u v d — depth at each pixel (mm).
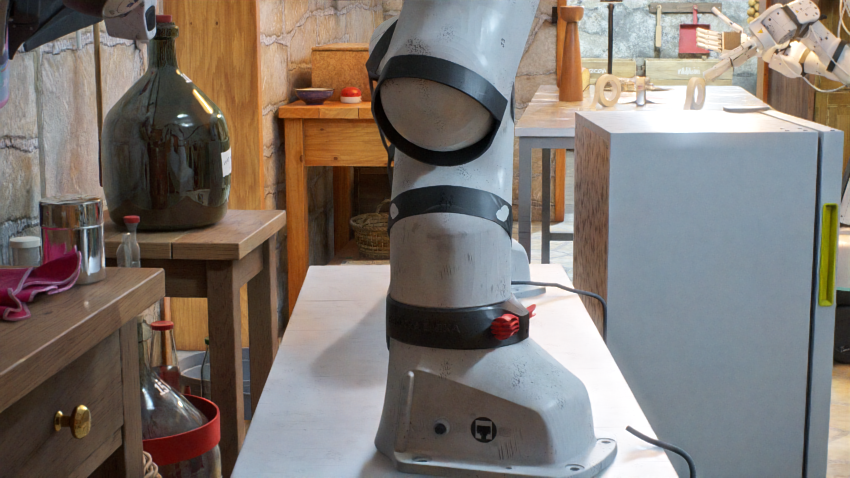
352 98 4525
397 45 1117
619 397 1408
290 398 1412
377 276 2023
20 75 2454
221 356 2494
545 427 1170
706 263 2627
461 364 1192
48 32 1566
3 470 1227
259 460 1223
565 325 1717
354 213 5472
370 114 4369
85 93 2775
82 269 1502
